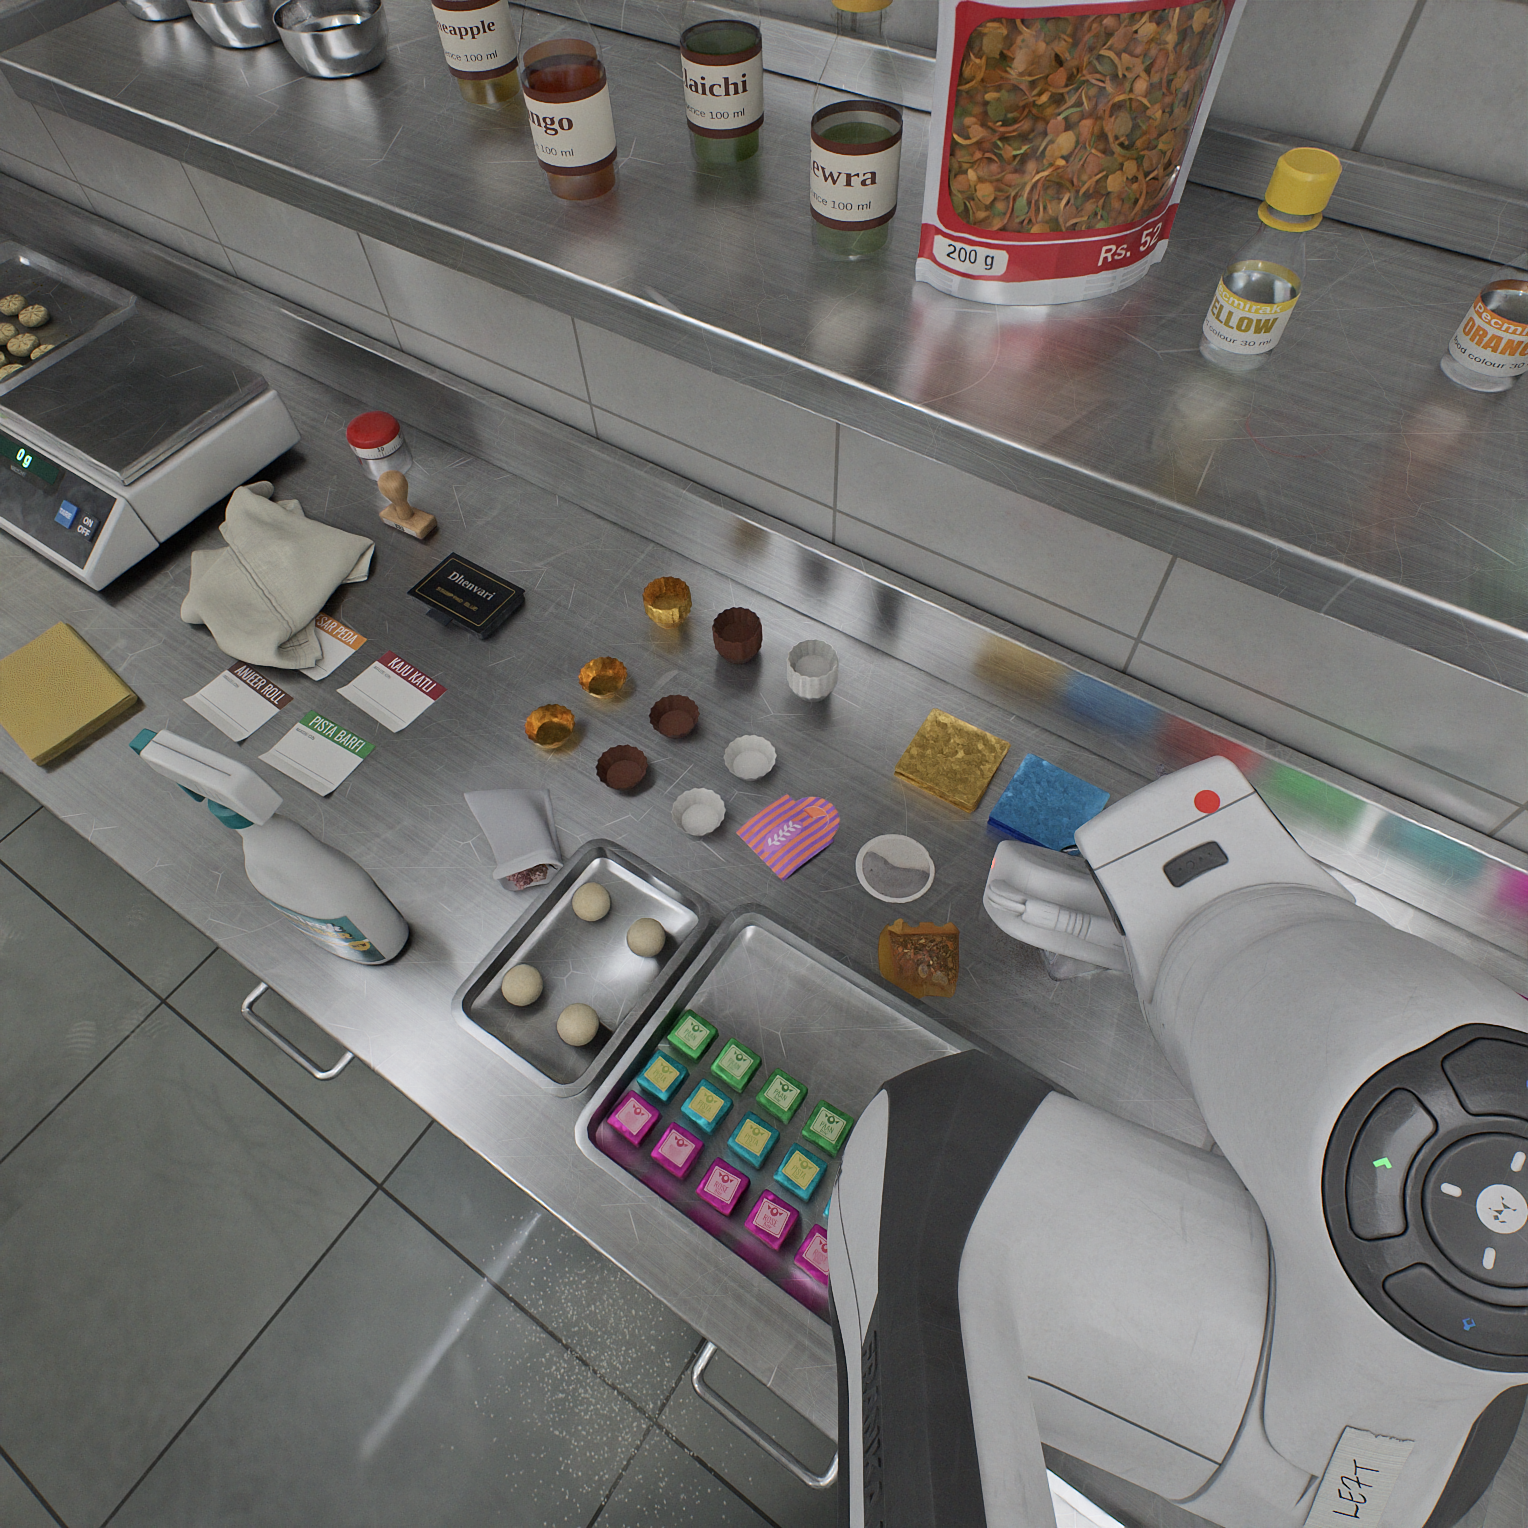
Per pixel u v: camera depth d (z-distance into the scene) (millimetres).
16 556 1142
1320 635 724
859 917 854
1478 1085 214
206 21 675
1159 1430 257
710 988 821
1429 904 826
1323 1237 219
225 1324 1466
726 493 1008
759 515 987
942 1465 199
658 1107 770
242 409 1138
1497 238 486
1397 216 503
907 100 603
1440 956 257
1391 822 785
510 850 868
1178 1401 255
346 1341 1447
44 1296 1496
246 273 1247
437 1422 1388
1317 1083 228
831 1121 741
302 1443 1381
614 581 1082
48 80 684
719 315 497
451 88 647
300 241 1124
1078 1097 765
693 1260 713
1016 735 951
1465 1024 223
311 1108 1634
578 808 926
